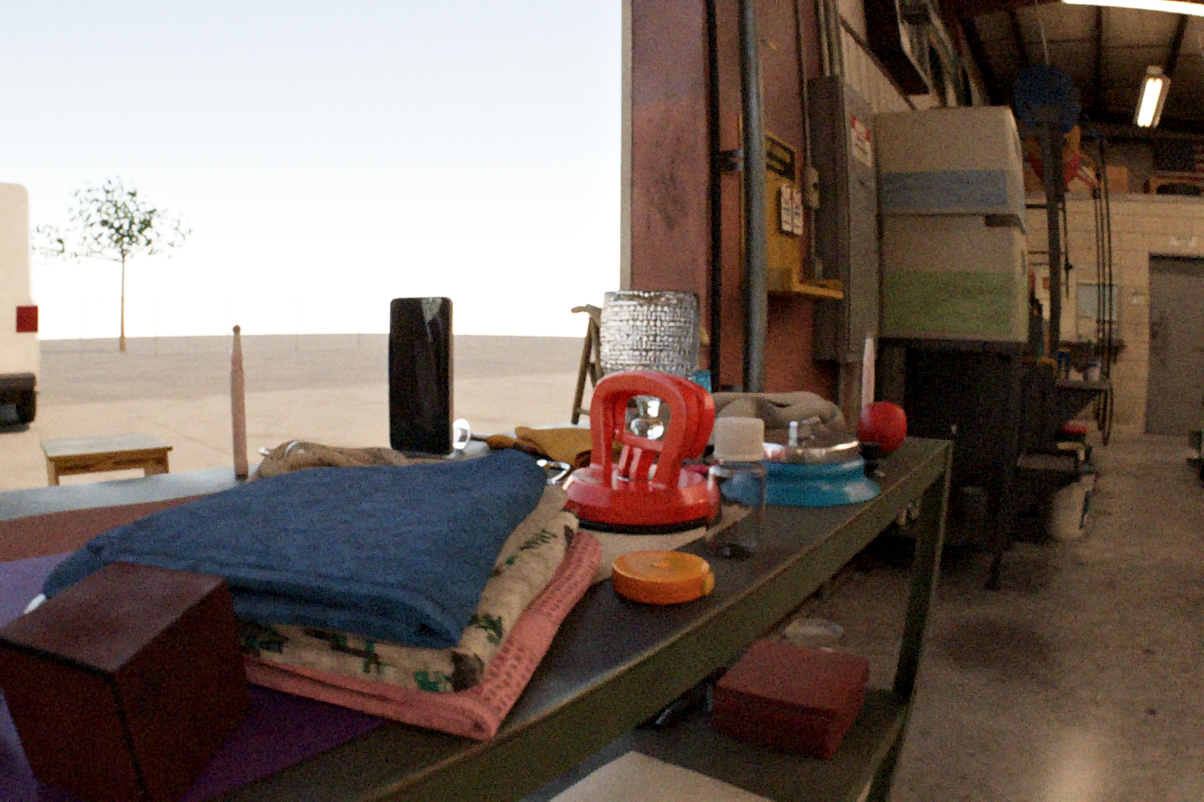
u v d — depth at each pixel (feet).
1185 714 4.006
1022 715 4.876
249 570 0.726
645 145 6.105
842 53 8.130
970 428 10.685
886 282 8.970
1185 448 16.959
